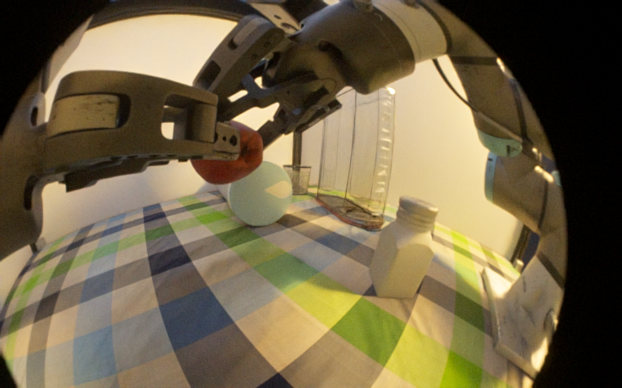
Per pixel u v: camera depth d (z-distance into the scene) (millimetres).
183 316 132
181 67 299
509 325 56
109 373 69
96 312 112
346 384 85
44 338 53
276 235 270
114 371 72
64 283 130
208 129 52
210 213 358
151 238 255
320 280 179
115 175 52
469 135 210
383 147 233
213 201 442
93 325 99
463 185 284
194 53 290
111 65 154
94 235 266
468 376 54
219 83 61
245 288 167
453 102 199
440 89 208
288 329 127
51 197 204
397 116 363
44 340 51
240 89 91
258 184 260
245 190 256
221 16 219
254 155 141
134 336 104
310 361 103
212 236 263
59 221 245
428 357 87
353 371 93
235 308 145
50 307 88
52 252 191
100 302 125
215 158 89
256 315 139
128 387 66
